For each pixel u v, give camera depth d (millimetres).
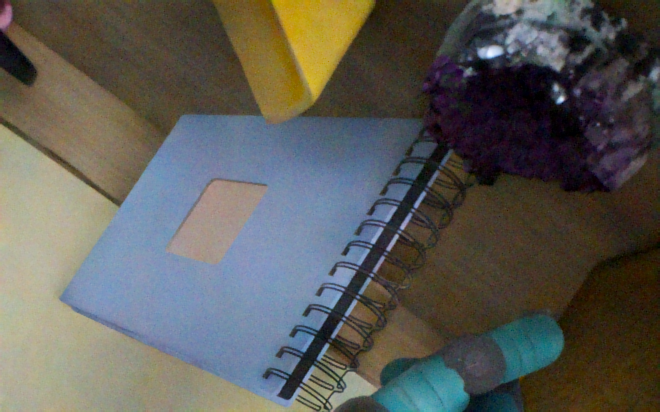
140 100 586
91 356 628
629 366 343
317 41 326
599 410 344
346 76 402
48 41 587
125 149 609
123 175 609
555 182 380
